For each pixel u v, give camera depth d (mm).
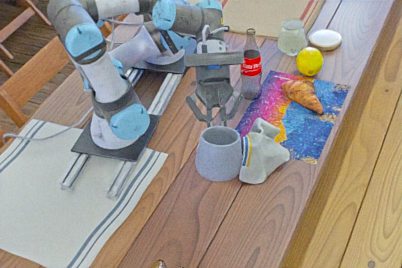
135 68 1954
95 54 1370
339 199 1974
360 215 1922
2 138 1905
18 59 3464
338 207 1951
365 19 2130
